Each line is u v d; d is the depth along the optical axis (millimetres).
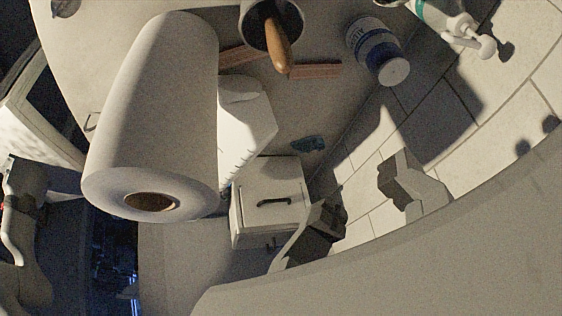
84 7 185
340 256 58
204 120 190
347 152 556
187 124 168
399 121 385
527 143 166
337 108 477
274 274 78
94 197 150
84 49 235
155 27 216
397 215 388
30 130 287
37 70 297
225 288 100
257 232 463
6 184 280
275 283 71
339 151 590
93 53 247
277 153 589
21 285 219
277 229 475
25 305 208
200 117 185
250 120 324
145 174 135
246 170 535
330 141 585
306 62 358
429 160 322
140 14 229
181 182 153
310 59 358
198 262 781
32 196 345
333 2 274
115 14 214
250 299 75
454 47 255
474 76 232
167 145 146
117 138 133
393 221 397
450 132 281
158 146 141
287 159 582
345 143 562
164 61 184
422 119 333
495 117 208
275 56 181
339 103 465
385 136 423
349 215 542
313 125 515
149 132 143
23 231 287
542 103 141
